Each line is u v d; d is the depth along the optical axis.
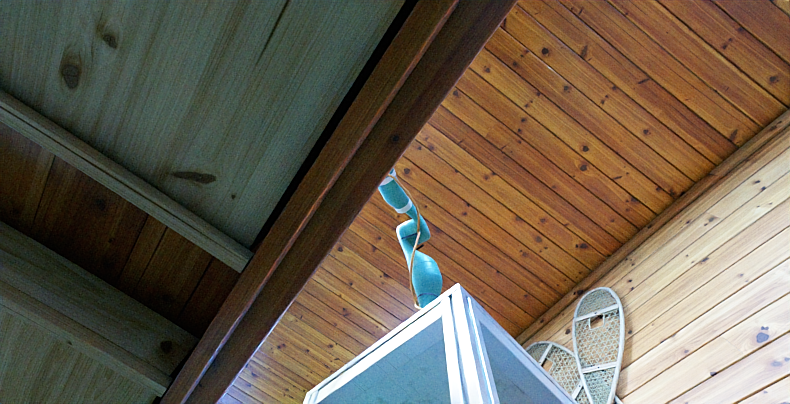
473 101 2.225
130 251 0.650
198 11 0.384
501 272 2.612
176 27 0.393
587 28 2.015
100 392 0.622
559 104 2.170
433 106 0.498
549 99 2.170
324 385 0.716
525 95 2.174
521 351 0.632
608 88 2.108
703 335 1.713
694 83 2.052
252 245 0.493
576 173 2.301
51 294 0.571
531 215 2.435
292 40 0.383
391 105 0.505
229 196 0.459
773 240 1.718
